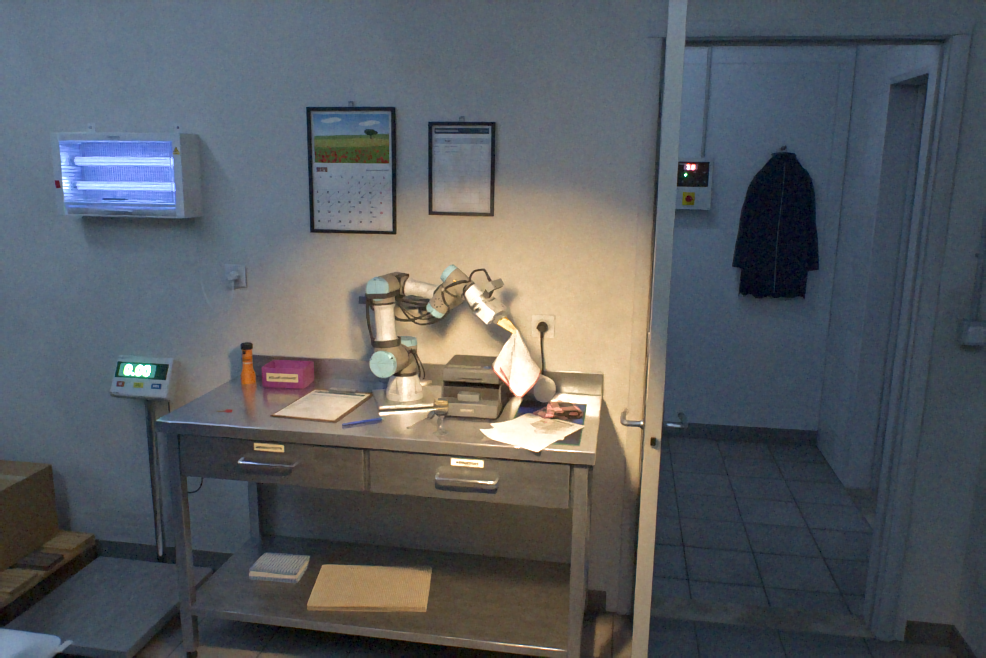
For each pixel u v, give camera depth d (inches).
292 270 115.59
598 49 102.17
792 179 175.55
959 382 102.87
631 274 107.32
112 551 130.81
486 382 100.92
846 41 98.57
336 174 111.20
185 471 98.81
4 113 118.40
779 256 179.42
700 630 113.40
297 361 115.94
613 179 105.17
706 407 192.60
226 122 112.73
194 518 127.15
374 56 107.26
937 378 103.24
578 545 92.11
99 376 124.82
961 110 95.88
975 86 95.58
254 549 119.16
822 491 163.06
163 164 112.31
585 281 108.58
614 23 101.19
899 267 153.77
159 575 119.41
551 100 104.47
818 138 175.96
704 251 185.19
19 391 127.98
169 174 115.50
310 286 115.62
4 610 111.15
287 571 109.75
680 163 178.82
